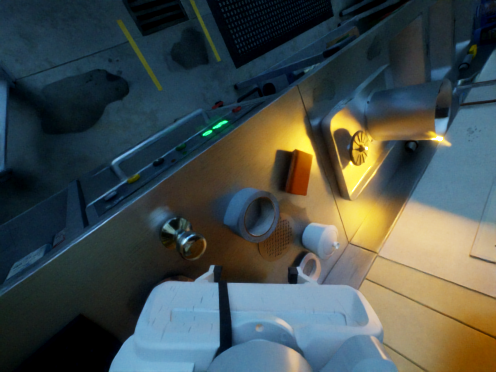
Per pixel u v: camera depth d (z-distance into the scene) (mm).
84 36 996
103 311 350
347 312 189
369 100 776
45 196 974
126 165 674
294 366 128
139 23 1117
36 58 914
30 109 918
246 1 1477
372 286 679
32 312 299
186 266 428
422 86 675
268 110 511
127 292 367
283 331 163
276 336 164
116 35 1066
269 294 209
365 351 124
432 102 635
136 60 1127
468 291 576
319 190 667
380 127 758
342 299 204
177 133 755
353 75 714
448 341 518
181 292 209
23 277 293
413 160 1026
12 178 909
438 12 1282
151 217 379
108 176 652
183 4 1236
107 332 356
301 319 184
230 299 202
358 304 195
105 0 1028
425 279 636
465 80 1294
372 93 784
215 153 440
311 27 1886
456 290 588
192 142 537
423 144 1087
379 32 786
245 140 481
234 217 443
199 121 764
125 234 357
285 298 204
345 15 2166
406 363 517
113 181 568
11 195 912
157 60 1187
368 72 771
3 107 780
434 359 505
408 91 695
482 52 1637
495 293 550
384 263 720
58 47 949
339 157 703
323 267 730
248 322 162
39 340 307
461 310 552
